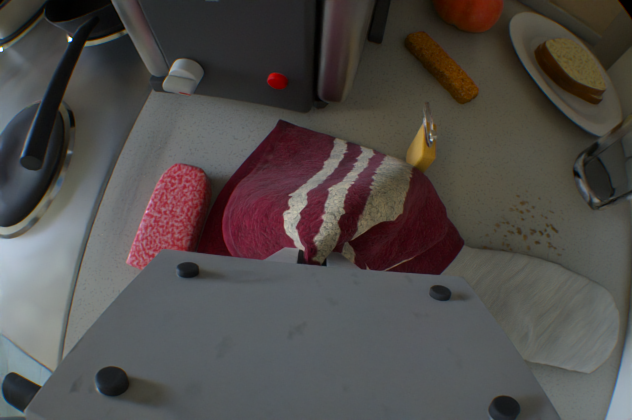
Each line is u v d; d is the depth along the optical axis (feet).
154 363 0.173
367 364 0.196
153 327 0.204
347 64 0.642
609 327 0.758
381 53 0.982
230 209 0.608
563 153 0.926
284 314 0.241
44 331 0.750
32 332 0.746
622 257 0.844
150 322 0.208
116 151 0.885
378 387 0.177
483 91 0.965
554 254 0.841
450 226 0.807
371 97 0.937
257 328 0.221
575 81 0.880
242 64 0.704
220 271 0.291
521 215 0.866
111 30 0.988
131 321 0.205
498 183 0.887
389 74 0.961
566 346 0.744
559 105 0.907
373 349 0.211
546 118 0.957
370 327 0.234
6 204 0.801
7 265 0.789
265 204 0.544
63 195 0.849
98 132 0.900
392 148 0.899
